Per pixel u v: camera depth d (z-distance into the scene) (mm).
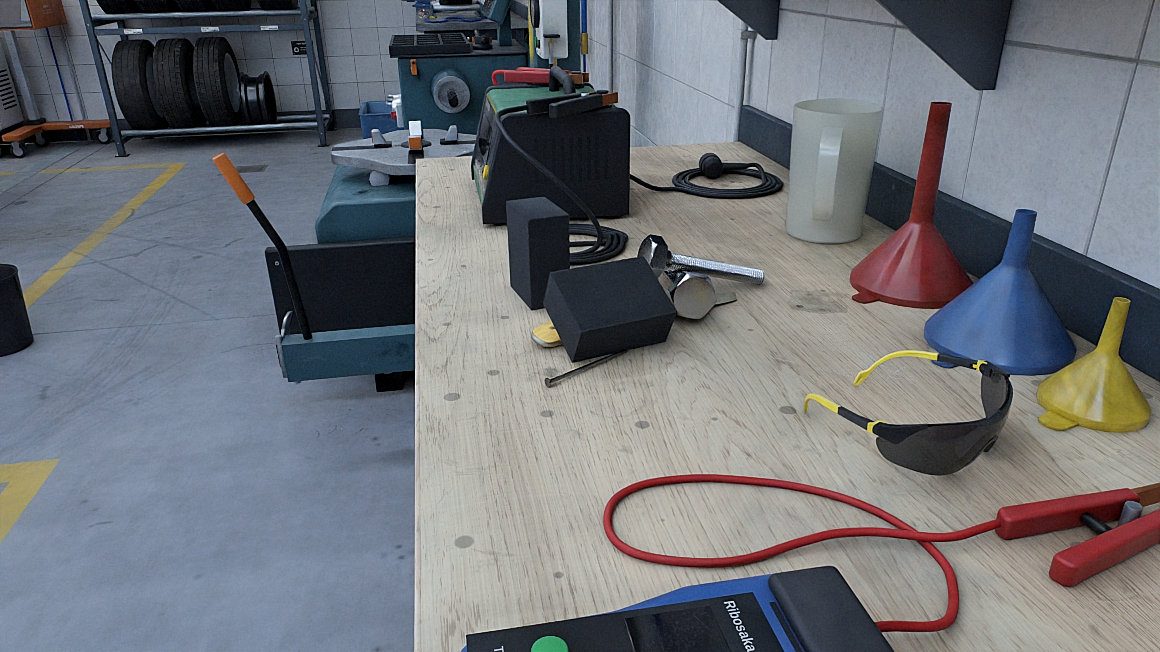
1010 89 865
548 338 761
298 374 2025
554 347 769
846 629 388
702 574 486
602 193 1113
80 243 3884
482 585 480
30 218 4272
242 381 2596
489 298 881
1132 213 726
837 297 871
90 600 1715
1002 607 458
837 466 586
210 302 3196
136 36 5881
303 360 2012
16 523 1954
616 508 545
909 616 453
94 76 5938
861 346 763
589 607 462
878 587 474
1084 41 762
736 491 560
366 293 2350
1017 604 460
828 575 421
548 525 529
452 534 522
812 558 497
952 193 978
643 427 637
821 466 586
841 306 849
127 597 1722
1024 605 460
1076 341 767
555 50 2080
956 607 451
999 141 889
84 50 5857
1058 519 511
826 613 397
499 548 509
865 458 595
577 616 456
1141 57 703
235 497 2037
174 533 1912
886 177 1083
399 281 2354
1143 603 460
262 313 3091
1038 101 827
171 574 1785
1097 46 748
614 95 1083
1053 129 810
